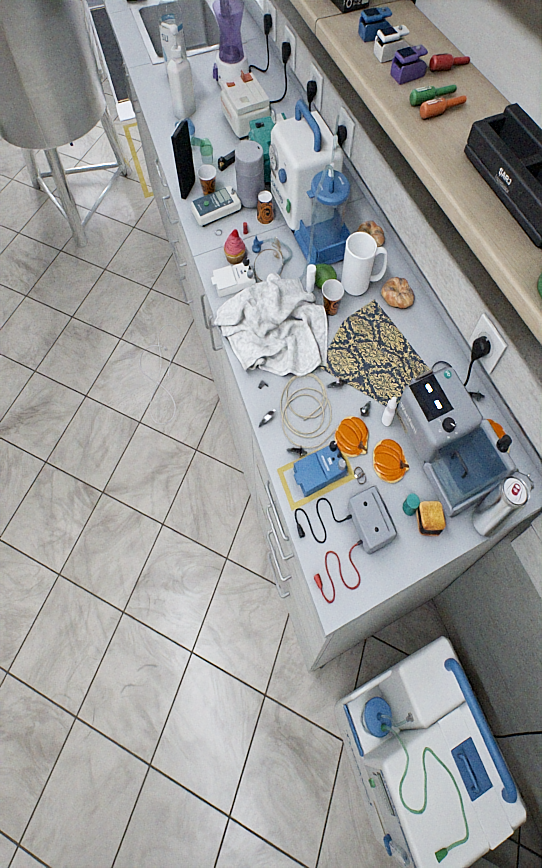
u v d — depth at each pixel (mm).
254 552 1830
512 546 1118
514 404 958
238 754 1528
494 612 1364
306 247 1282
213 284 1206
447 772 1015
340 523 950
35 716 1563
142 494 1929
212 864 1401
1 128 2176
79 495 1920
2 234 2605
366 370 1123
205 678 1627
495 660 1433
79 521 1870
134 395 2146
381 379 1113
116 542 1836
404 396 997
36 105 2064
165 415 2102
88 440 2036
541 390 877
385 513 920
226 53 1647
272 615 1726
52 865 1391
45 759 1510
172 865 1398
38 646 1660
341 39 917
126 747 1530
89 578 1771
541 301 613
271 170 1328
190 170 1384
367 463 1013
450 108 815
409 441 1040
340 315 1203
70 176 2848
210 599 1747
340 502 971
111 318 2350
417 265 1247
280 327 1155
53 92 2062
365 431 1038
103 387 2162
